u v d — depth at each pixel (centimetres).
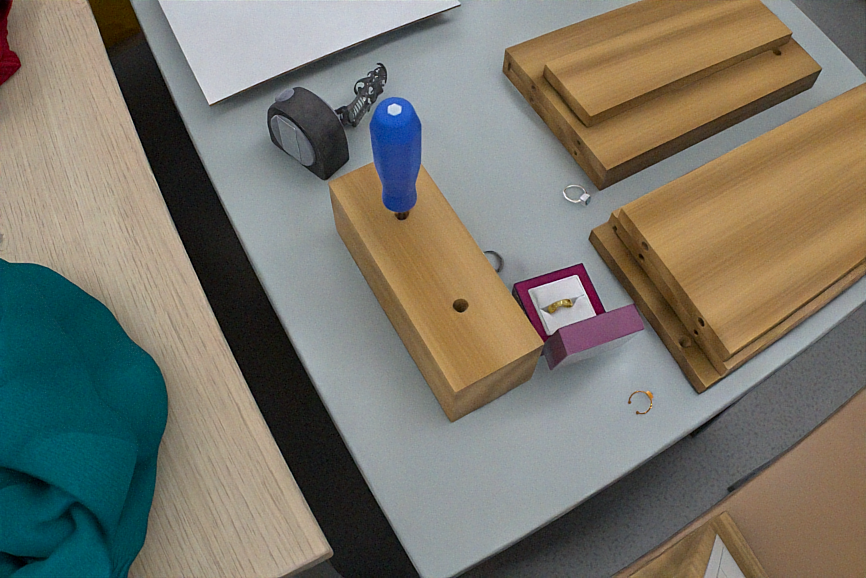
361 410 56.1
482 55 72.4
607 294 60.8
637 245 59.3
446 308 52.3
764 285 56.0
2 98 62.4
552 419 56.0
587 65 65.8
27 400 38.6
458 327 51.6
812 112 64.6
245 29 70.5
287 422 141.5
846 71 74.1
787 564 48.8
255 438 48.8
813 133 63.4
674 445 140.5
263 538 45.8
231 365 51.1
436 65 71.6
